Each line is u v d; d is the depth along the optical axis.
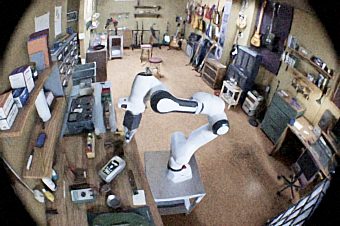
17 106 0.411
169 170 1.212
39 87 0.541
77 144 1.141
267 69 2.983
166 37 6.053
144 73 0.708
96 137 1.236
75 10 4.256
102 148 1.161
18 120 0.369
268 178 2.023
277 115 2.448
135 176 1.022
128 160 1.118
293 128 1.889
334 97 1.452
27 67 0.455
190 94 3.643
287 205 1.575
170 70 4.537
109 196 0.847
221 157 2.339
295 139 2.368
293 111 2.090
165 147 2.397
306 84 2.072
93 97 1.533
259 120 3.154
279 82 2.572
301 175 1.508
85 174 0.939
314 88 1.911
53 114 0.810
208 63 3.929
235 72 3.361
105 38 4.031
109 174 0.950
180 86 3.874
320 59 1.646
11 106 0.352
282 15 2.146
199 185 1.217
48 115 0.761
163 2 5.299
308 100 2.082
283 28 2.236
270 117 2.617
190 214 1.598
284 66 2.524
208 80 4.069
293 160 2.305
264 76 3.105
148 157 1.392
